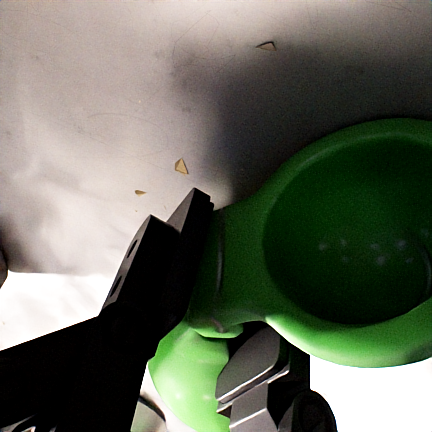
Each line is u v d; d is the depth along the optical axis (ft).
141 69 0.433
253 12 0.359
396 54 0.341
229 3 0.362
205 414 0.393
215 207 0.519
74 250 0.691
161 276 0.320
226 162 0.470
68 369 0.257
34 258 0.753
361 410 0.693
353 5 0.330
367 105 0.375
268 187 0.387
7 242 0.751
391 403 0.651
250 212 0.377
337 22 0.342
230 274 0.345
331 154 0.380
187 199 0.389
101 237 0.642
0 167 0.620
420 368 0.575
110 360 0.255
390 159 0.367
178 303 0.295
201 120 0.446
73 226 0.649
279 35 0.364
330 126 0.400
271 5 0.351
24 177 0.615
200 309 0.340
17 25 0.452
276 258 0.362
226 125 0.439
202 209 0.369
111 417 0.235
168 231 0.368
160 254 0.348
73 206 0.618
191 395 0.393
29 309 0.897
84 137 0.522
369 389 0.648
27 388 0.238
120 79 0.449
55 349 0.260
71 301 0.807
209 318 0.335
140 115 0.470
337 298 0.371
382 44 0.340
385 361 0.254
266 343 0.339
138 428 0.940
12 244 0.749
